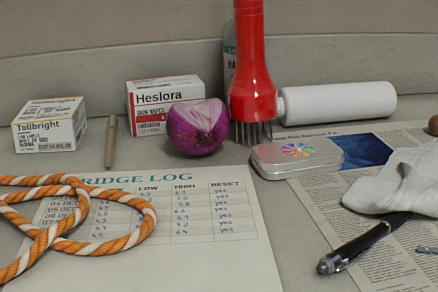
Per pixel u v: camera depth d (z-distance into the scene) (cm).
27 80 67.4
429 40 75.0
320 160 52.4
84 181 52.2
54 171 55.3
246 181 51.4
